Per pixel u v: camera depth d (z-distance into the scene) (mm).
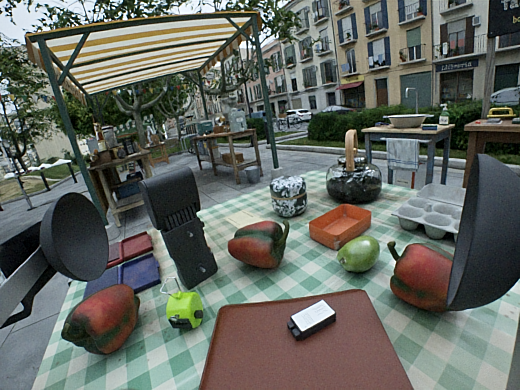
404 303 233
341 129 5103
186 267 309
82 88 2913
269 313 244
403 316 217
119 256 413
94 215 96
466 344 170
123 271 377
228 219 544
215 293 306
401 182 1712
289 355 190
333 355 182
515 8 938
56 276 1598
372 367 164
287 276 321
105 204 2533
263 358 190
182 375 191
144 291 322
